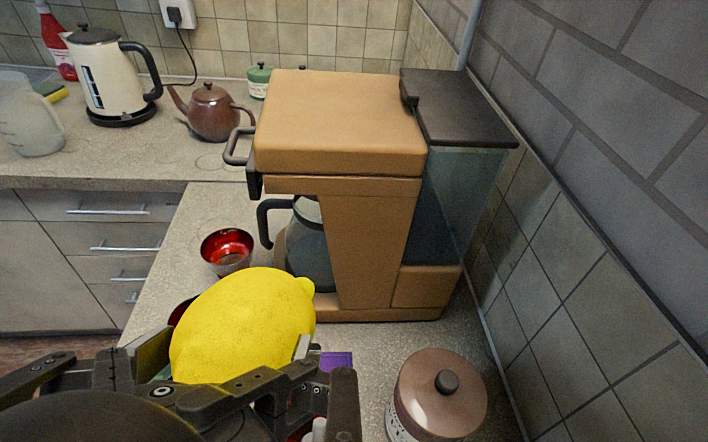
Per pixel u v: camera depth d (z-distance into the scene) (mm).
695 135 296
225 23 1183
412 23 1160
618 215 366
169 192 943
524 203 519
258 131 383
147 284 645
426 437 396
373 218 447
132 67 994
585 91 414
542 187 477
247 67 1285
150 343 182
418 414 393
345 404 133
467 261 716
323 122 406
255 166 387
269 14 1172
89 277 1160
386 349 590
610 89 379
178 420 86
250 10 1161
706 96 289
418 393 409
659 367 313
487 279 630
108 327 1370
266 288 206
